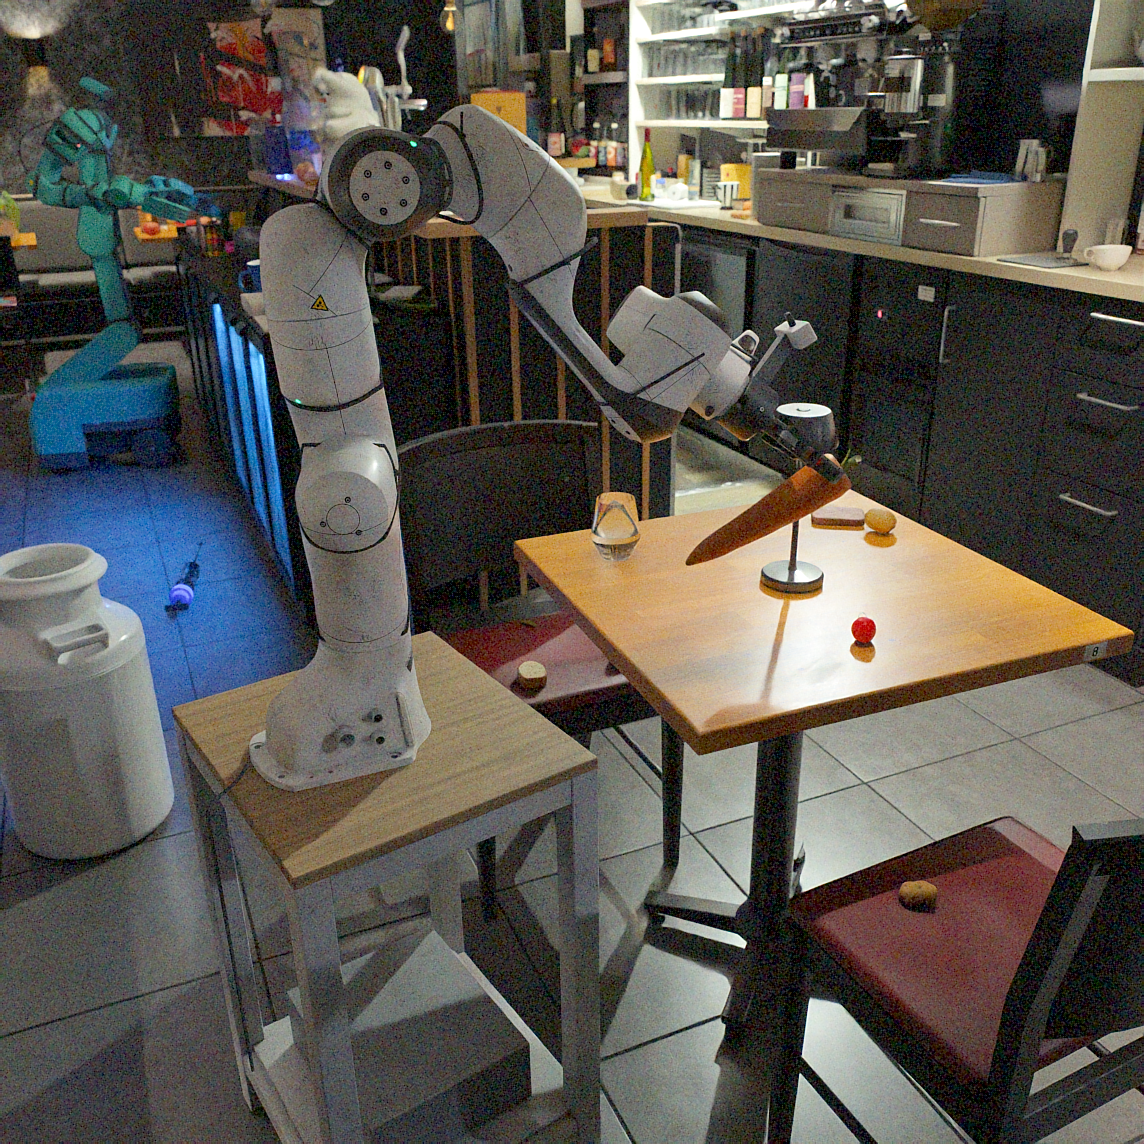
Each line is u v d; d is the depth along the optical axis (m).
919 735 2.716
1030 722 2.764
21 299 6.196
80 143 4.284
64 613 2.169
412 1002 1.600
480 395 3.135
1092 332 2.832
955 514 3.419
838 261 3.731
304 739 1.270
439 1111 1.465
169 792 2.439
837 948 1.398
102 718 2.213
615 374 1.241
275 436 3.058
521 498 2.309
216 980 1.989
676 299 1.257
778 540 1.907
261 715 1.426
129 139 7.480
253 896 2.201
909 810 2.430
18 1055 1.838
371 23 7.825
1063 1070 1.775
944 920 1.428
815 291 3.878
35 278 7.238
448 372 3.190
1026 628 1.575
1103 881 1.011
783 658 1.502
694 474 4.653
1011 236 3.184
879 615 1.623
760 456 4.398
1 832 2.413
